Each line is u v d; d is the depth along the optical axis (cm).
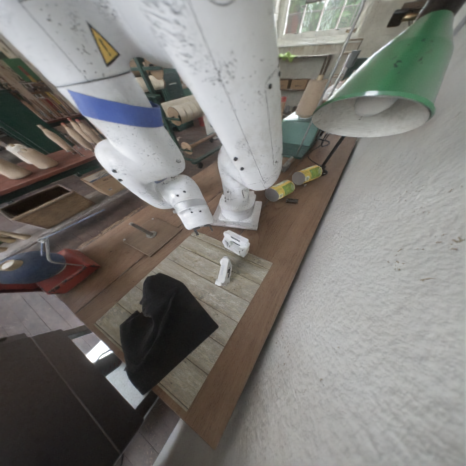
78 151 127.4
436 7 14.8
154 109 15.1
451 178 15.3
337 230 34.8
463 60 28.8
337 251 28.4
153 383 25.5
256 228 45.4
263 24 8.0
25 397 32.6
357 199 35.1
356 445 9.7
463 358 7.9
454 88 25.5
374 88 16.2
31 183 100.6
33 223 118.5
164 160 19.5
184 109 160.1
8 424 28.1
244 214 43.7
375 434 9.2
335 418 11.7
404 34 15.6
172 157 20.0
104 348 75.3
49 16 8.7
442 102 26.4
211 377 26.1
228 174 29.1
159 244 44.2
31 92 506.0
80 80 11.2
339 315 17.9
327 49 264.8
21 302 110.5
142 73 129.4
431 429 7.5
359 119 26.5
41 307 107.6
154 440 68.0
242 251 34.5
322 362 16.0
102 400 38.7
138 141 16.3
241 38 7.9
